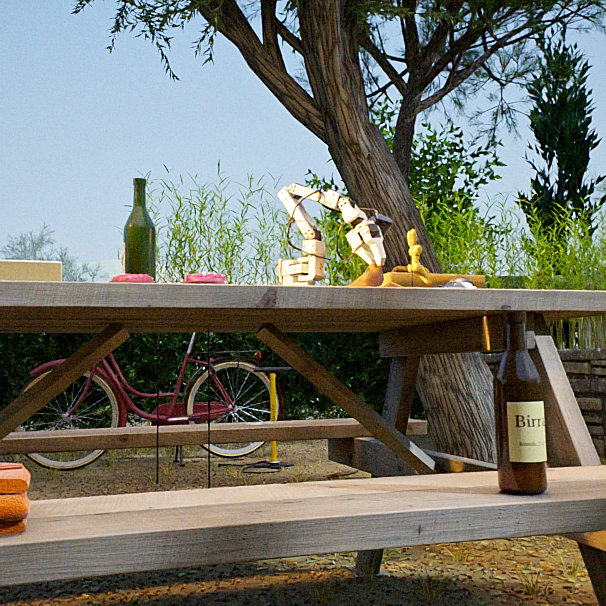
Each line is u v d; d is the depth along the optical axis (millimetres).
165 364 6776
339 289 1304
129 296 1198
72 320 1452
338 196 1673
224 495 968
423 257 3826
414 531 847
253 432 2143
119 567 752
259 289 1262
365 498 926
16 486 771
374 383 7125
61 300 1167
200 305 1230
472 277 1907
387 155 4015
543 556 2444
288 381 7096
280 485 1043
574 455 1333
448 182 20858
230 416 7015
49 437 1984
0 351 6408
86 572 743
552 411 1393
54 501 955
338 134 3940
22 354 6452
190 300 1226
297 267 1720
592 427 5178
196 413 5178
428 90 21400
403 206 3890
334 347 7301
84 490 4000
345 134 3894
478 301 1381
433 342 1754
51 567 734
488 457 3815
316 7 3731
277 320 1556
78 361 1493
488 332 1527
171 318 1445
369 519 833
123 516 841
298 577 2228
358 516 830
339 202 1674
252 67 4118
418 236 3850
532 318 1446
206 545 779
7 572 723
